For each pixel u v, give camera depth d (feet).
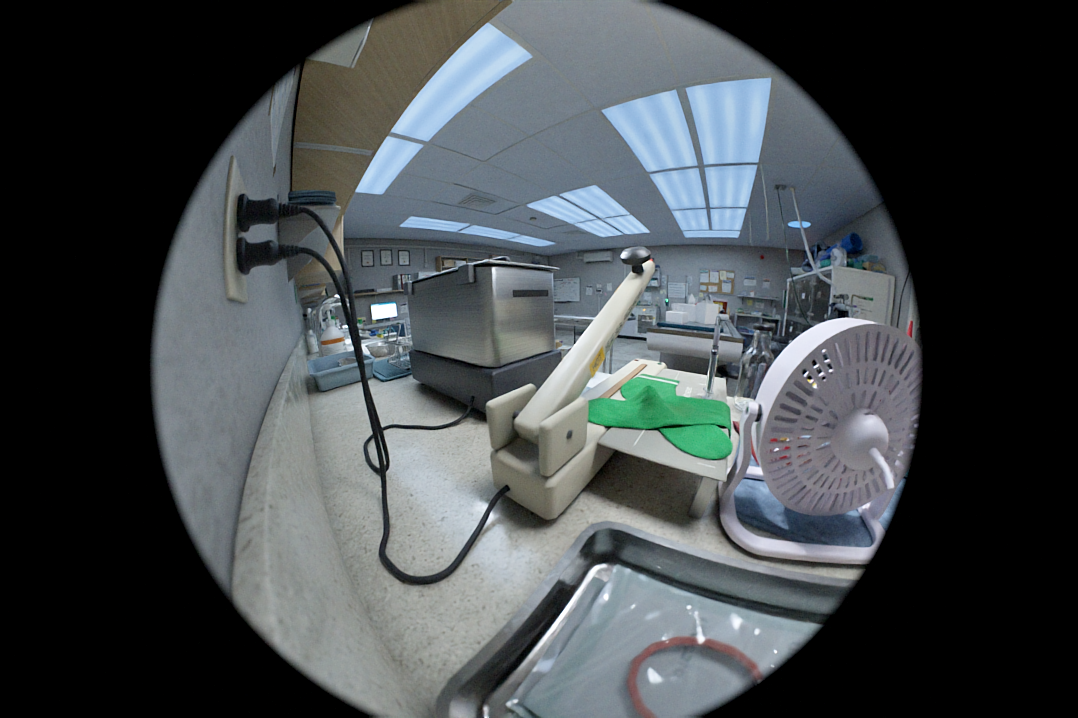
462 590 0.449
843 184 3.190
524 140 5.233
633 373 1.381
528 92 3.364
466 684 0.192
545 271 1.409
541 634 0.342
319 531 0.394
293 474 0.403
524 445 0.754
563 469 0.646
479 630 0.354
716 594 0.351
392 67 0.943
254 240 0.548
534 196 9.507
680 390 1.120
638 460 0.939
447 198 8.883
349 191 2.819
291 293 2.531
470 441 1.132
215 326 0.249
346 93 1.032
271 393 0.631
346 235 10.668
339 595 0.268
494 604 0.420
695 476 0.793
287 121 0.795
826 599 0.184
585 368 0.785
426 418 1.357
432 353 1.619
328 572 0.293
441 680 0.235
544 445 0.569
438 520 0.668
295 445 0.546
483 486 0.835
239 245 0.327
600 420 0.875
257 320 0.590
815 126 1.999
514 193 9.107
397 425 1.233
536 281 1.362
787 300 9.579
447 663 0.273
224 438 0.217
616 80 2.862
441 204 9.410
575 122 4.422
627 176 7.197
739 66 1.636
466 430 1.232
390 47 0.746
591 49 2.158
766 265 13.052
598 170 6.977
